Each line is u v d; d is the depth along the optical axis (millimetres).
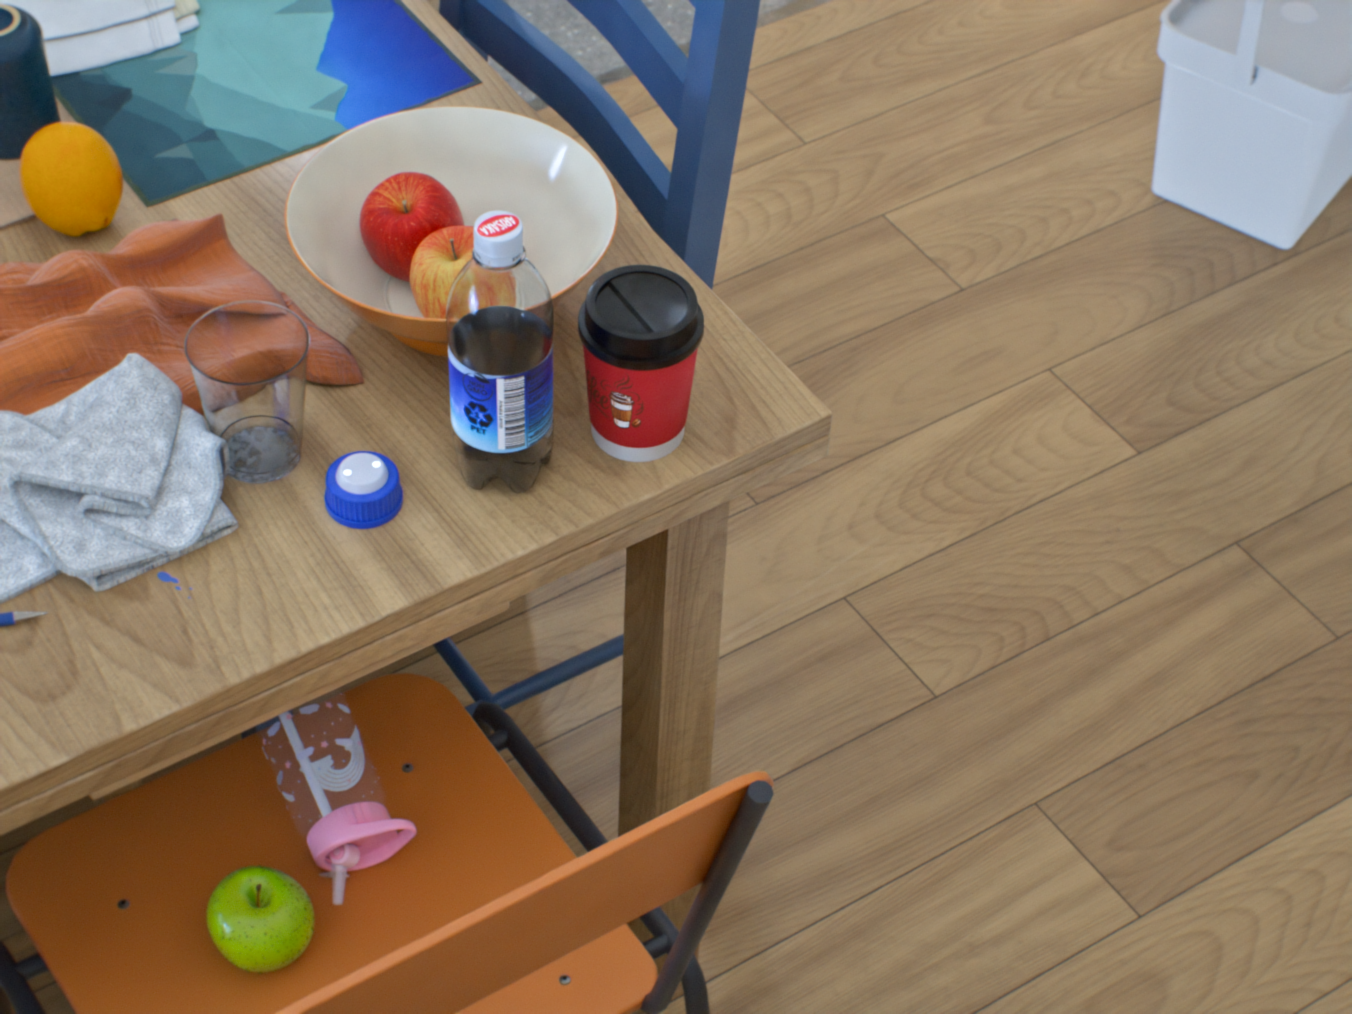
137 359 1862
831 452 2960
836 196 3265
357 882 1996
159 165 2094
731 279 3154
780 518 2888
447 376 1942
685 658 2144
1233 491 2940
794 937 2515
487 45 2356
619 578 2820
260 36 2212
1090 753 2679
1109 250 3213
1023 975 2494
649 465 1886
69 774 1700
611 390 1836
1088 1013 2467
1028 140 3353
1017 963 2503
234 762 2069
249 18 2229
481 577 1815
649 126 3347
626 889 1662
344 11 2241
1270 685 2749
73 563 1776
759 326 3099
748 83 3414
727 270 3164
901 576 2836
